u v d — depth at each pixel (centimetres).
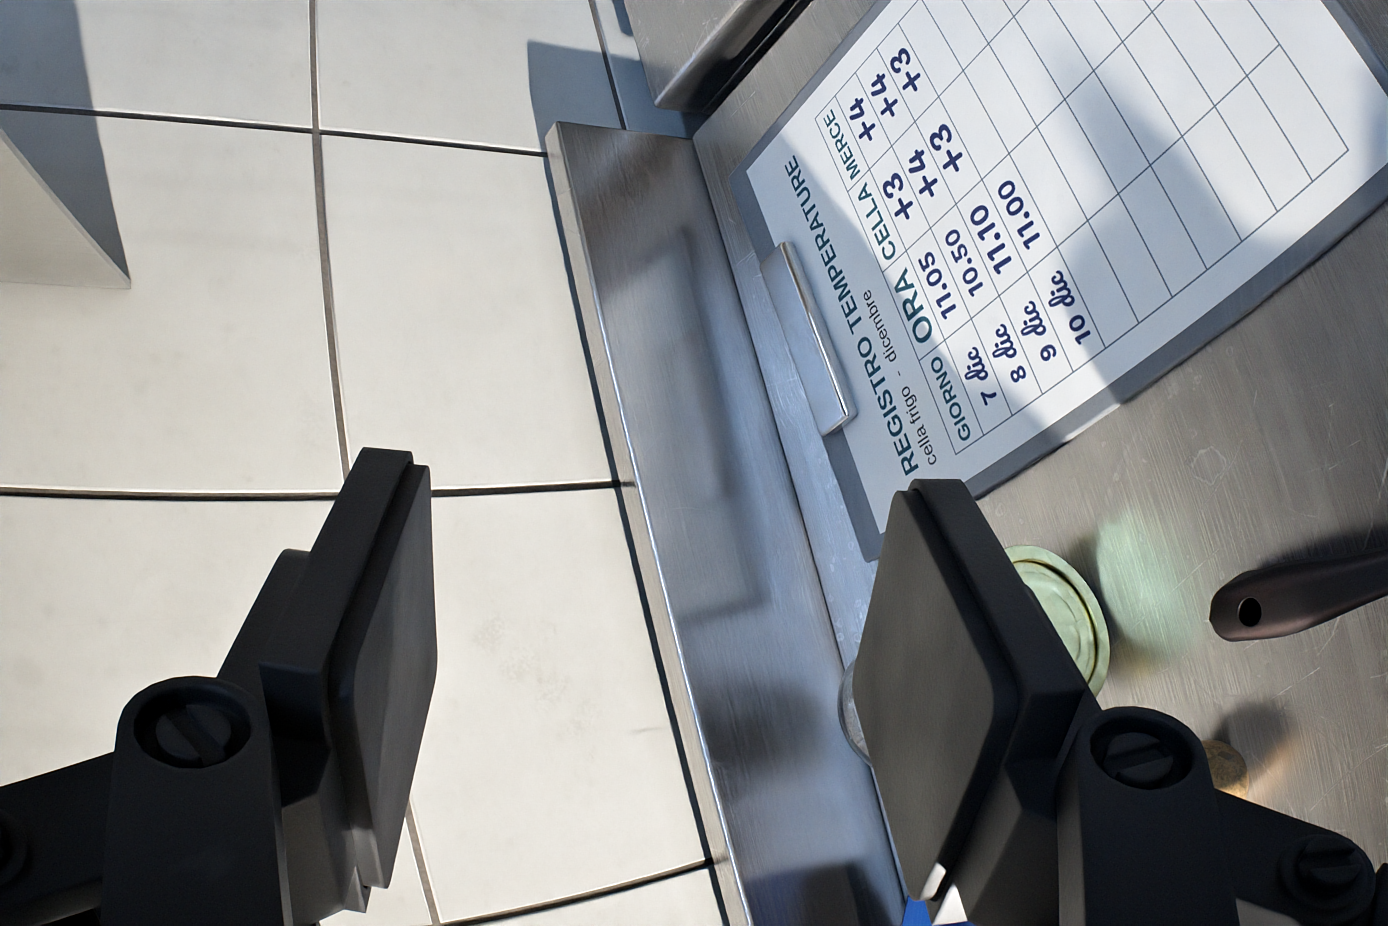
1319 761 25.0
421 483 9.9
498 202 55.4
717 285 55.9
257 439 41.7
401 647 8.8
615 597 46.7
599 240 53.3
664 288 53.9
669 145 59.7
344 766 7.0
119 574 35.3
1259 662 28.1
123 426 38.5
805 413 50.6
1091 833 5.6
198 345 42.3
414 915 33.7
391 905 33.5
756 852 39.3
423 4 60.2
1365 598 22.3
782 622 46.7
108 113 45.4
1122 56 34.9
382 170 52.5
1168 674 31.4
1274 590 24.9
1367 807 22.7
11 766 28.4
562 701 42.5
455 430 47.1
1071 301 36.8
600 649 44.8
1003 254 39.9
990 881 6.8
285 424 42.8
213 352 42.6
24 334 37.8
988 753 7.2
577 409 51.2
